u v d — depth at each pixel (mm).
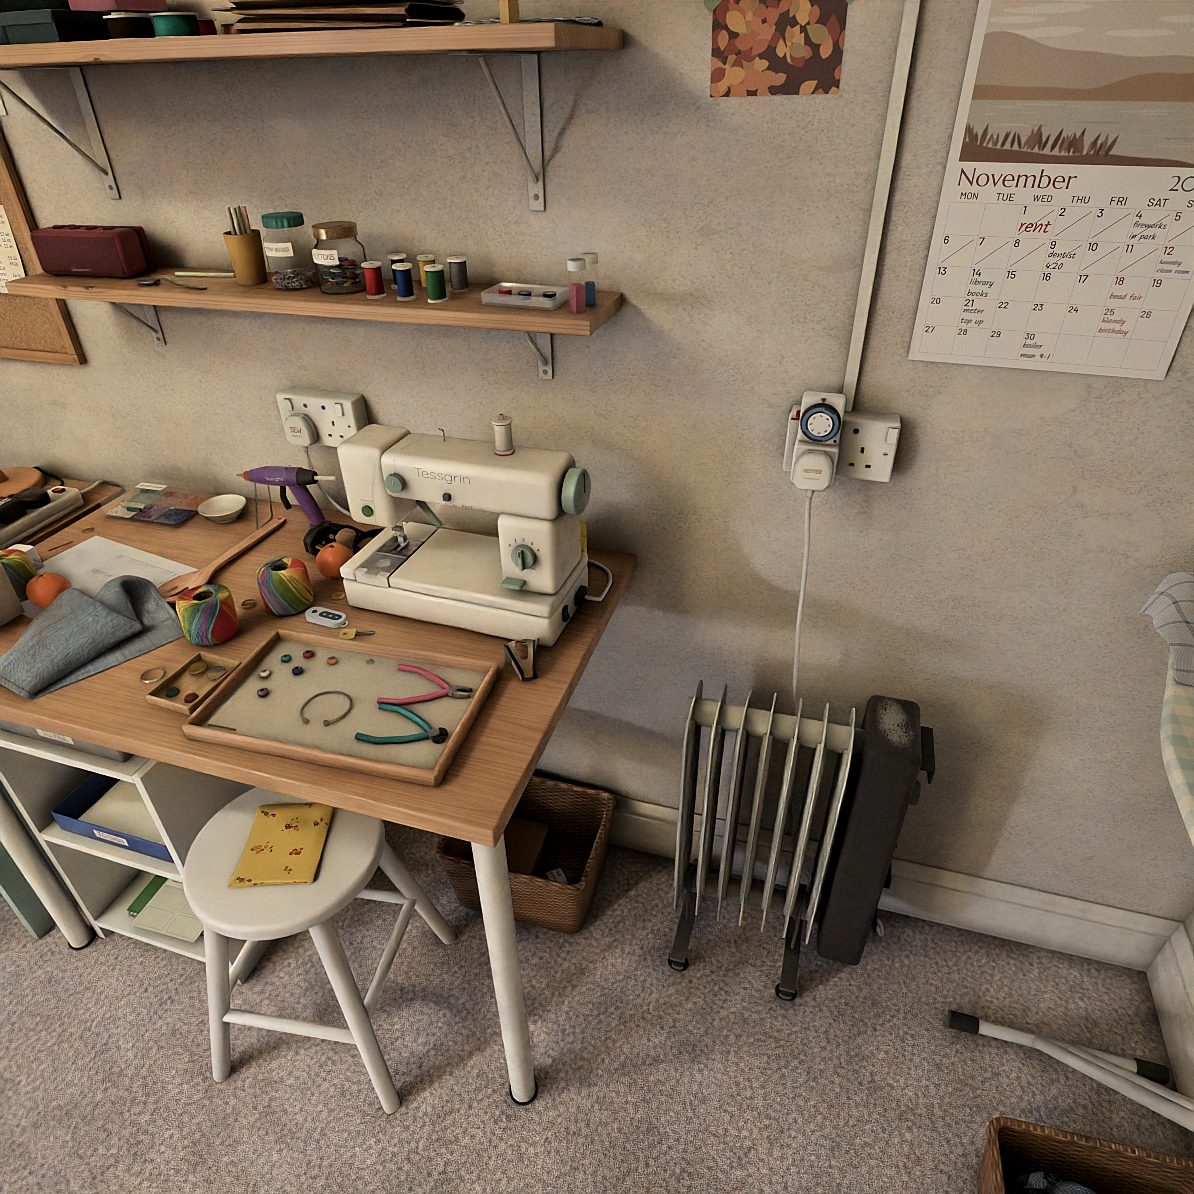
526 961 1510
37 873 1417
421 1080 1334
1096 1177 1145
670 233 1034
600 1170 1221
